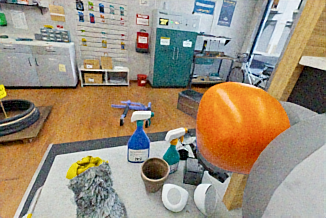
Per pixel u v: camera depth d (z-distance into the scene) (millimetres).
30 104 2176
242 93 196
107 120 2511
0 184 1457
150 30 3759
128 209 567
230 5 4086
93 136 2147
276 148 91
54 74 3140
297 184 69
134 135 688
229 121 182
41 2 2986
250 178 98
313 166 69
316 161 69
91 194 437
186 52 3744
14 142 1916
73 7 3129
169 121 2686
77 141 2030
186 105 2934
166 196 551
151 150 831
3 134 1842
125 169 710
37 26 3122
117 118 2591
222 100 196
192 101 2824
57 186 614
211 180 713
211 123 198
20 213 1270
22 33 3102
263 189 82
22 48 2816
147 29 3729
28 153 1796
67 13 3168
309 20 338
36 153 1807
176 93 3857
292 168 75
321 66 325
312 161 71
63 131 2176
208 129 202
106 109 2806
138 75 3909
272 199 76
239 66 4441
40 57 2951
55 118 2416
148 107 2794
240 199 592
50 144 1943
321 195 60
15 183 1482
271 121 185
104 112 2711
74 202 429
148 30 3746
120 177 673
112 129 2322
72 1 3111
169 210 579
